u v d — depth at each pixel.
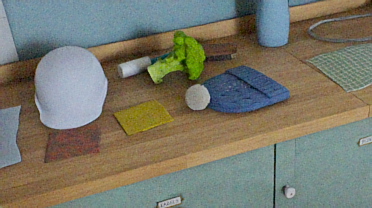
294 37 1.587
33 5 1.414
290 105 1.174
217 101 1.183
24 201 0.939
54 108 1.177
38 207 0.957
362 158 1.250
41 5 1.422
